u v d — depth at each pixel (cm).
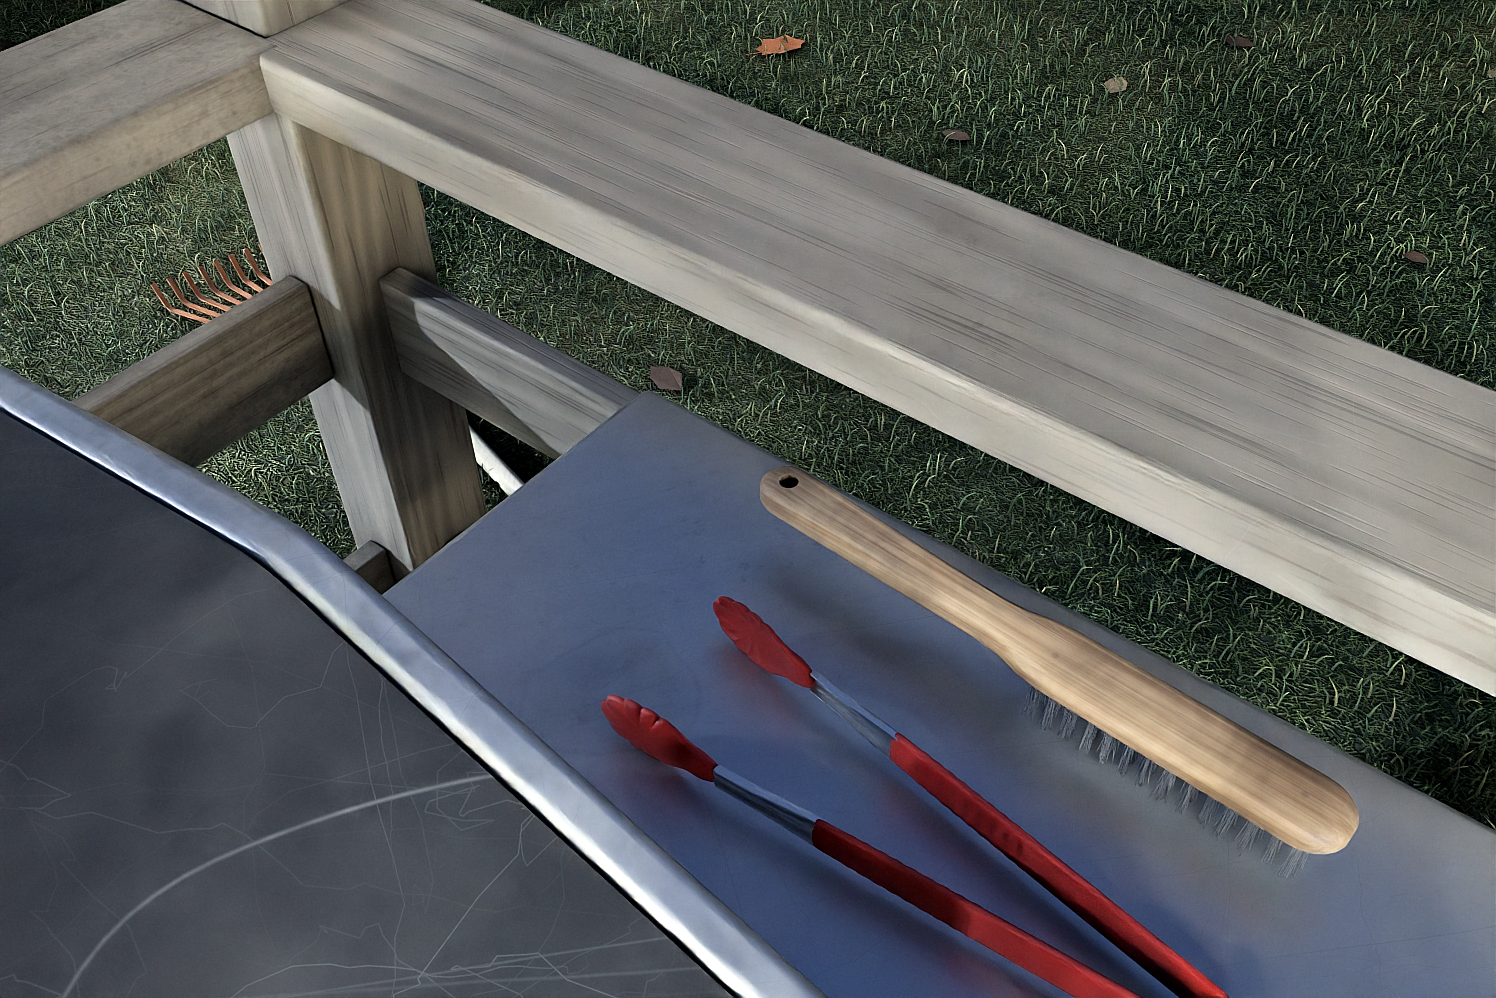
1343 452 54.6
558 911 21.4
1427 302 222.1
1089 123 263.9
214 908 20.3
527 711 54.5
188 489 25.7
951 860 49.6
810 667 56.0
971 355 59.2
